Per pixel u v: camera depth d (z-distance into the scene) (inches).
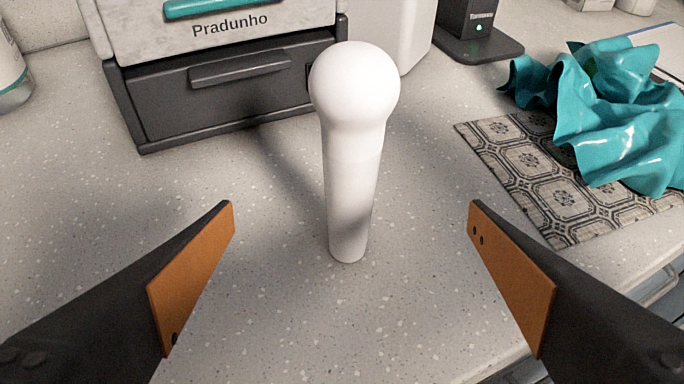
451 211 11.71
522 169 12.92
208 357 8.54
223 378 8.23
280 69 11.88
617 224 11.30
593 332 3.01
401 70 16.60
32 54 18.97
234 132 14.16
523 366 20.26
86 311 3.14
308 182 12.45
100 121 14.63
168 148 13.20
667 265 14.52
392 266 10.35
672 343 2.58
